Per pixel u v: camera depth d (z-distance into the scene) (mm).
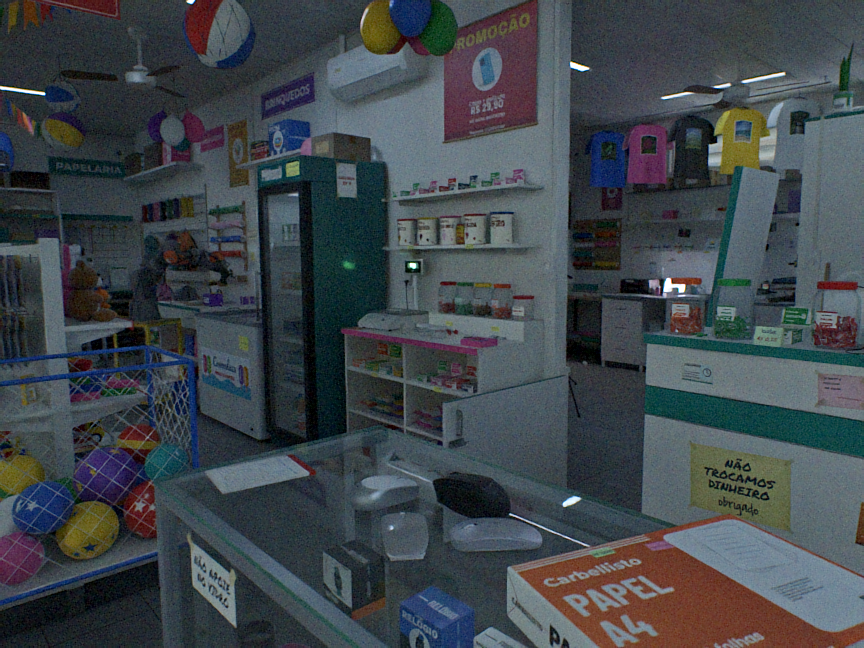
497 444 2919
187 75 5325
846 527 1685
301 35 4374
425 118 3838
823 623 503
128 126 7407
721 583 564
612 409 5327
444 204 3771
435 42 2790
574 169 8167
